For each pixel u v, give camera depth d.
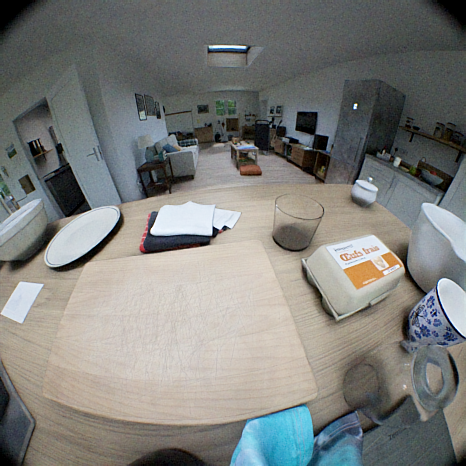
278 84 3.941
